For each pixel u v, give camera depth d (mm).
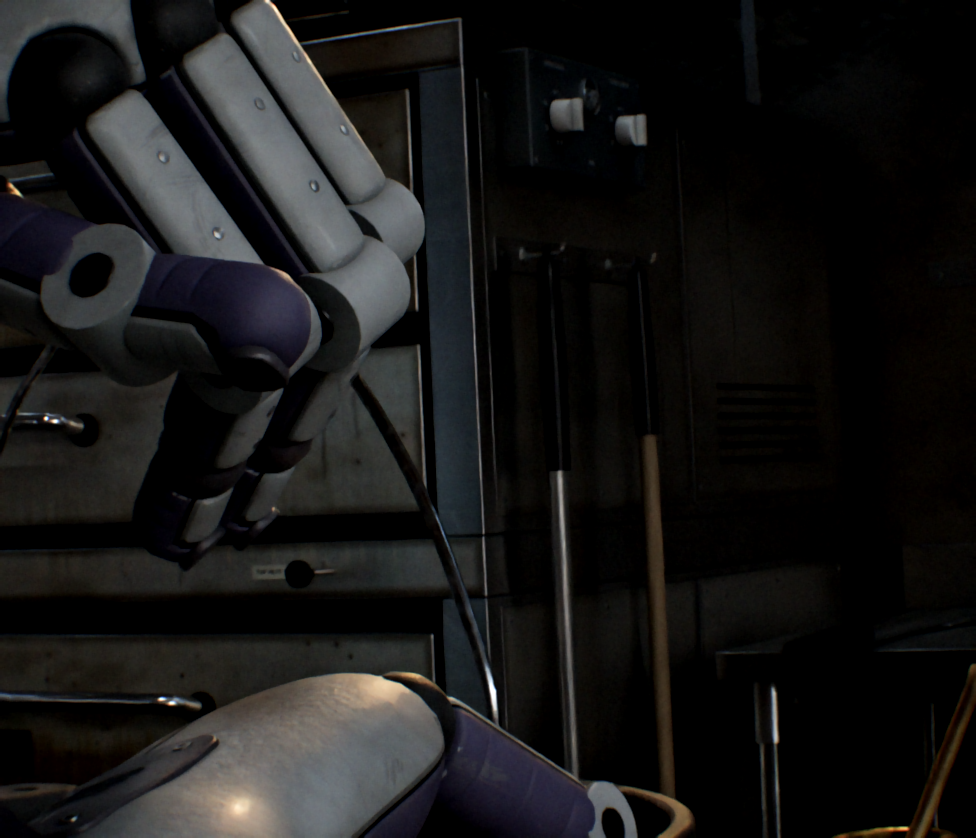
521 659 2729
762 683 3026
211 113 387
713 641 3193
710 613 3189
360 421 2746
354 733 361
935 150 3660
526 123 2726
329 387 405
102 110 372
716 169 3284
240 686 2828
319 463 2773
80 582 2950
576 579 2861
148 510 410
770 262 3435
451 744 390
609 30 3932
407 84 2782
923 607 3632
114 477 2919
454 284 2691
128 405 2908
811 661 2964
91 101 371
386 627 2796
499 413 2714
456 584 639
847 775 3601
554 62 2785
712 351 3238
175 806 326
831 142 3744
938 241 3658
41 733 2977
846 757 3600
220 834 320
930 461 3665
